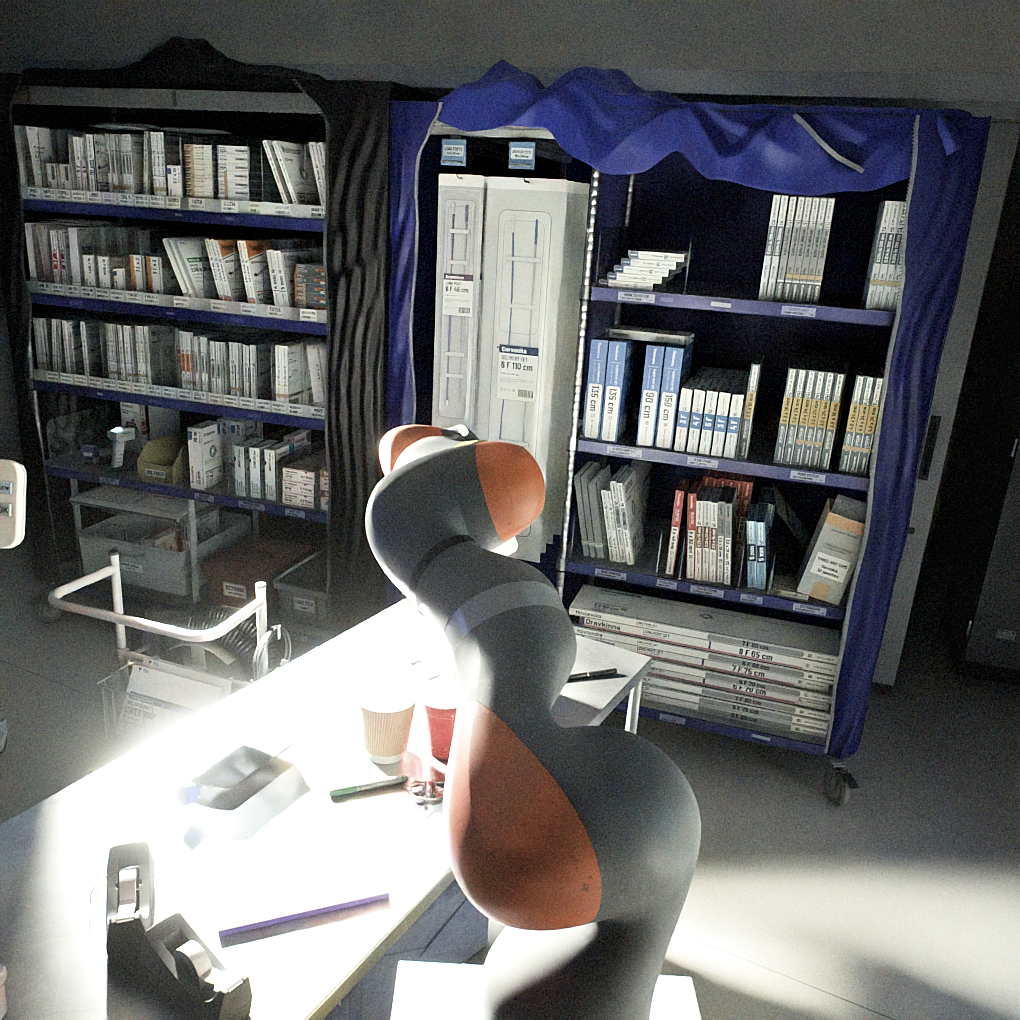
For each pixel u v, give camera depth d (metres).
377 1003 1.550
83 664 3.569
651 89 3.222
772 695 3.030
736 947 2.375
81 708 3.273
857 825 2.883
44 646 3.688
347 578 3.285
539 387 2.981
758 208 3.130
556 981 0.856
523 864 0.759
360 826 1.395
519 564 0.992
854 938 2.427
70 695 3.351
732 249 3.195
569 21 3.262
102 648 3.699
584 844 0.765
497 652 0.902
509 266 2.901
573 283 3.044
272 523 4.168
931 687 3.775
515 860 0.760
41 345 3.535
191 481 3.487
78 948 1.158
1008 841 2.849
